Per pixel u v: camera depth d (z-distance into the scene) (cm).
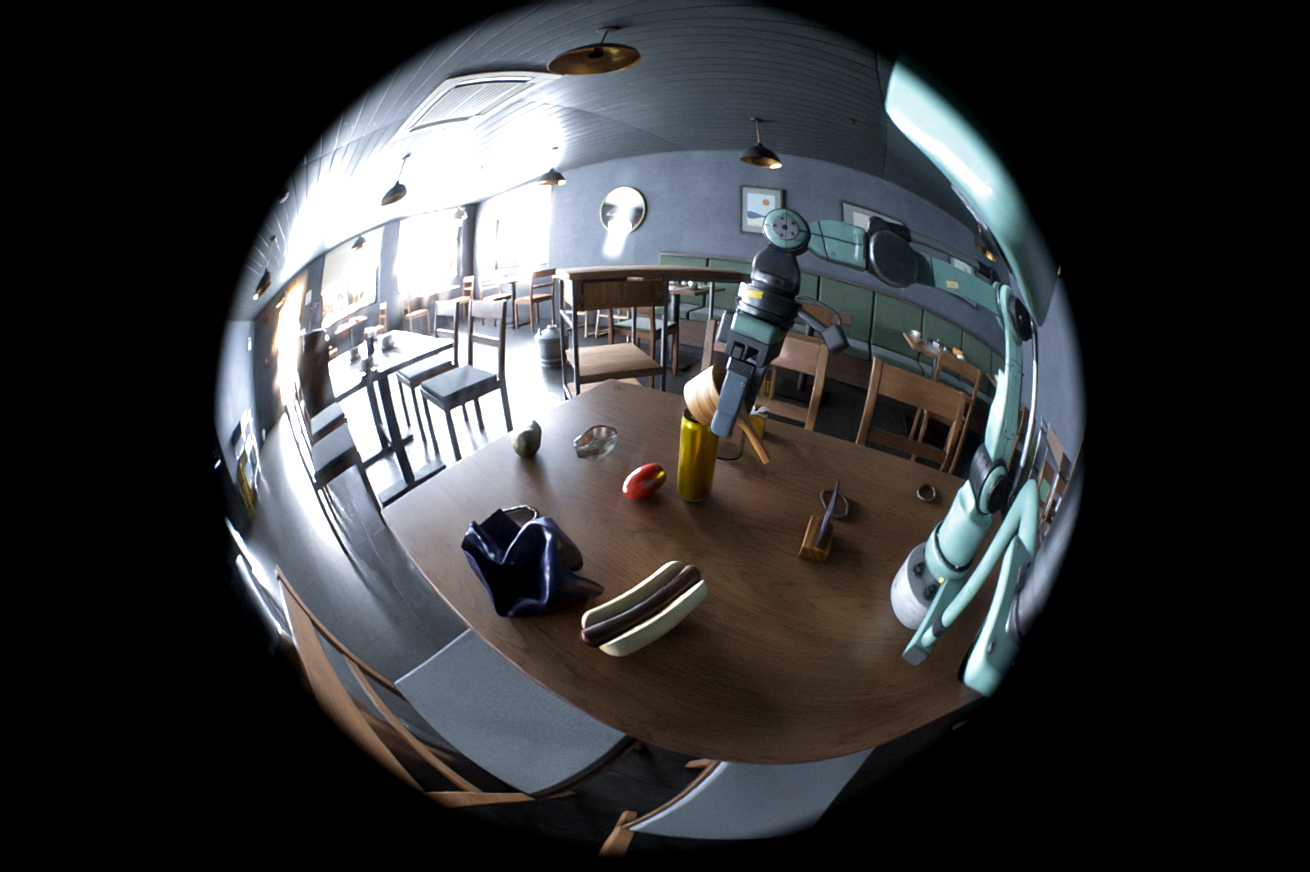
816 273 303.8
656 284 167.4
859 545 42.3
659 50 63.6
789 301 26.1
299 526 90.5
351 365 126.5
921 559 31.5
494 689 41.3
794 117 145.1
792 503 52.1
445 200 402.1
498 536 39.2
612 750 32.8
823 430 231.5
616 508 51.4
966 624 17.6
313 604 46.8
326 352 191.3
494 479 55.7
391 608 87.1
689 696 25.1
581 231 439.4
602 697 24.7
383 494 146.0
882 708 14.7
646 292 167.6
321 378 191.9
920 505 47.9
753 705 23.0
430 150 150.4
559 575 32.7
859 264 22.3
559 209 441.4
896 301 264.2
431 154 163.0
